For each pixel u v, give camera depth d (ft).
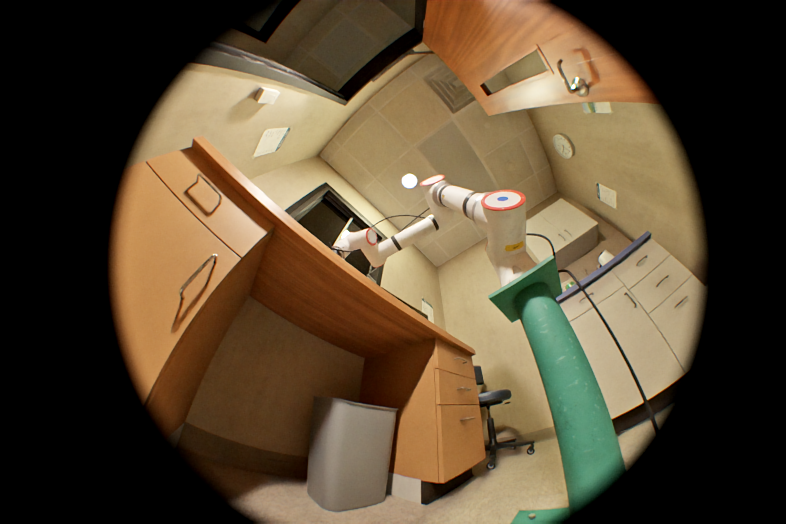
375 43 2.992
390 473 1.300
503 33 0.924
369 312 2.106
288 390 1.807
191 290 0.547
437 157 6.051
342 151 5.831
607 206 3.449
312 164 5.158
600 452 0.229
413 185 6.803
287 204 3.547
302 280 1.766
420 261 8.297
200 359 0.770
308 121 3.031
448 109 4.759
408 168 6.391
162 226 0.436
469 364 2.909
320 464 0.944
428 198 2.435
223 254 0.811
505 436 2.850
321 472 0.867
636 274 1.680
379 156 6.054
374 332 2.451
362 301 1.964
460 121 5.041
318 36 2.481
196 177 0.699
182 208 0.580
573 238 3.900
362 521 0.493
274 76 1.121
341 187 6.012
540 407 2.817
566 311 2.619
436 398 1.826
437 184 2.174
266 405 1.431
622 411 0.873
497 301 1.254
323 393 2.194
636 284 1.622
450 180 6.657
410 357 2.556
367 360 3.163
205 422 0.690
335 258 1.632
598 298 2.194
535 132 4.841
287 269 1.661
